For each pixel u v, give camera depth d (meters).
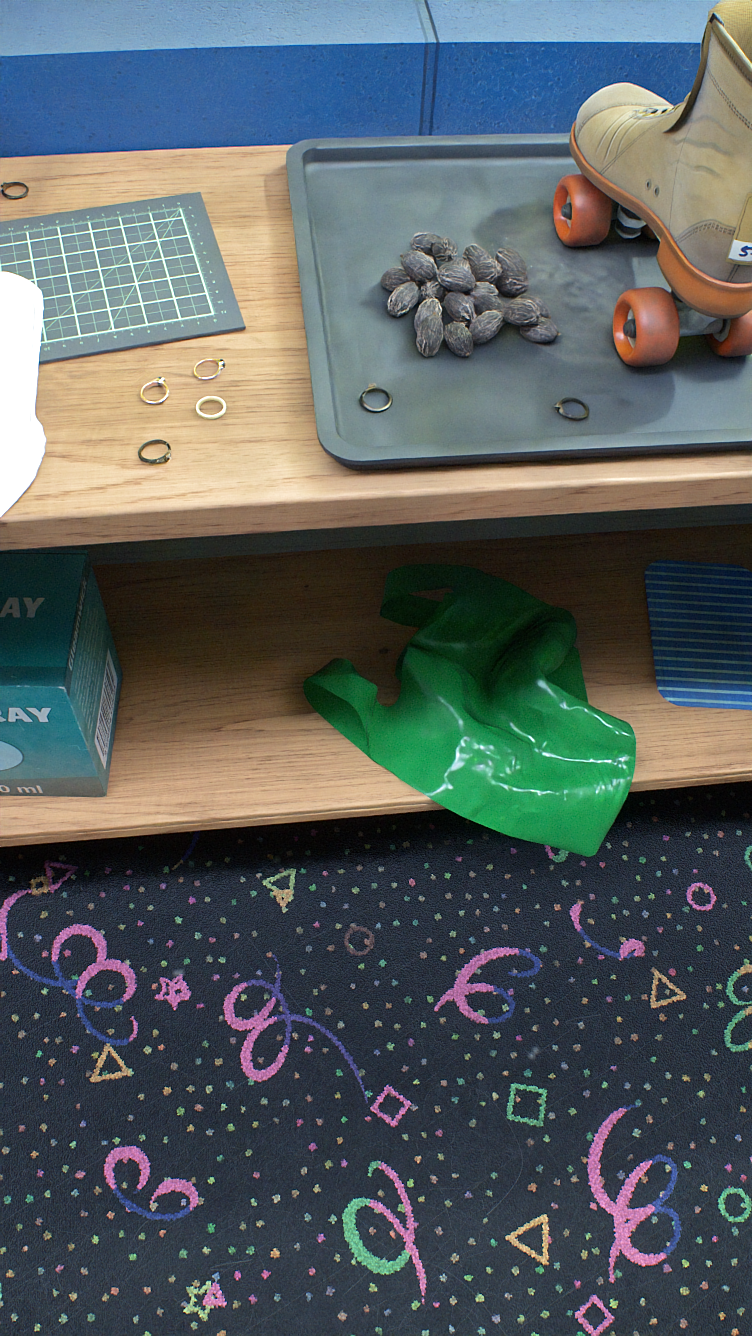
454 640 1.365
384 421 0.779
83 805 1.242
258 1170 1.314
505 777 1.263
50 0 0.929
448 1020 1.425
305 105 0.946
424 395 0.796
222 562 1.440
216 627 1.383
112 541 0.753
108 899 1.493
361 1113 1.356
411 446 0.742
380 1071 1.385
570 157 0.967
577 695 1.348
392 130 0.976
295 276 0.869
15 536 0.737
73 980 1.430
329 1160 1.324
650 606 1.427
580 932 1.498
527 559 1.465
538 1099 1.375
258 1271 1.253
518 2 0.958
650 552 1.482
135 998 1.421
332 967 1.457
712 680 1.368
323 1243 1.273
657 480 0.768
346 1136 1.340
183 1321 1.220
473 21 0.934
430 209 0.920
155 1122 1.338
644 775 1.282
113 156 0.952
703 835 1.585
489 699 1.335
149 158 0.952
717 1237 1.292
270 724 1.311
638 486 0.770
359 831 1.566
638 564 1.469
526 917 1.507
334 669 1.303
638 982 1.463
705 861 1.563
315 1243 1.272
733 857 1.568
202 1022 1.409
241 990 1.434
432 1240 1.280
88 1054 1.379
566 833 1.275
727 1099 1.383
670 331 0.782
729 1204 1.313
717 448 0.776
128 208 0.903
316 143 0.936
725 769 1.291
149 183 0.931
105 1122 1.335
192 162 0.951
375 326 0.835
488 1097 1.373
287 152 0.927
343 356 0.815
